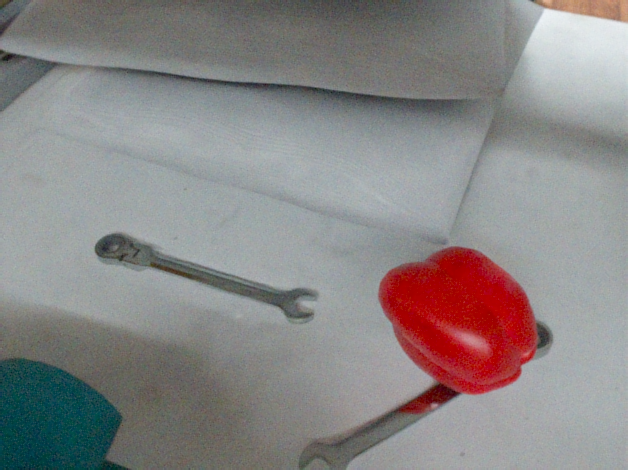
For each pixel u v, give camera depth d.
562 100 0.560
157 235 0.463
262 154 0.419
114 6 0.385
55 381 0.260
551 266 0.420
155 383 0.372
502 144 0.517
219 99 0.439
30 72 0.626
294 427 0.348
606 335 0.377
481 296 0.317
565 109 0.550
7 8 0.735
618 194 0.467
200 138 0.435
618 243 0.431
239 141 0.425
